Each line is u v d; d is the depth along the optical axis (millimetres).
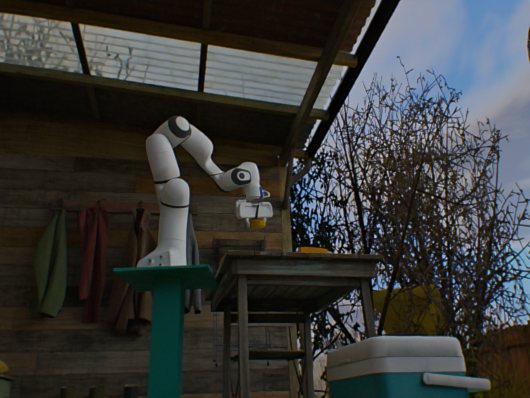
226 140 4207
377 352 1258
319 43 3151
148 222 3658
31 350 3349
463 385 1257
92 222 3616
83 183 3837
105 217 3638
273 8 2901
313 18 2960
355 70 3316
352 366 1366
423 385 1246
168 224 2020
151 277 1937
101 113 4015
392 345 1265
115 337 3464
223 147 4161
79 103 3917
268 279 1860
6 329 3371
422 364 1264
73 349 3393
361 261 1929
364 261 1932
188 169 4030
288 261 1868
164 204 2029
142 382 3389
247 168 2485
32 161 3834
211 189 3997
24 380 3274
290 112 3675
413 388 1237
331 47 2861
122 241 3722
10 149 3845
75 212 3745
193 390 3424
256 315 2464
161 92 3551
